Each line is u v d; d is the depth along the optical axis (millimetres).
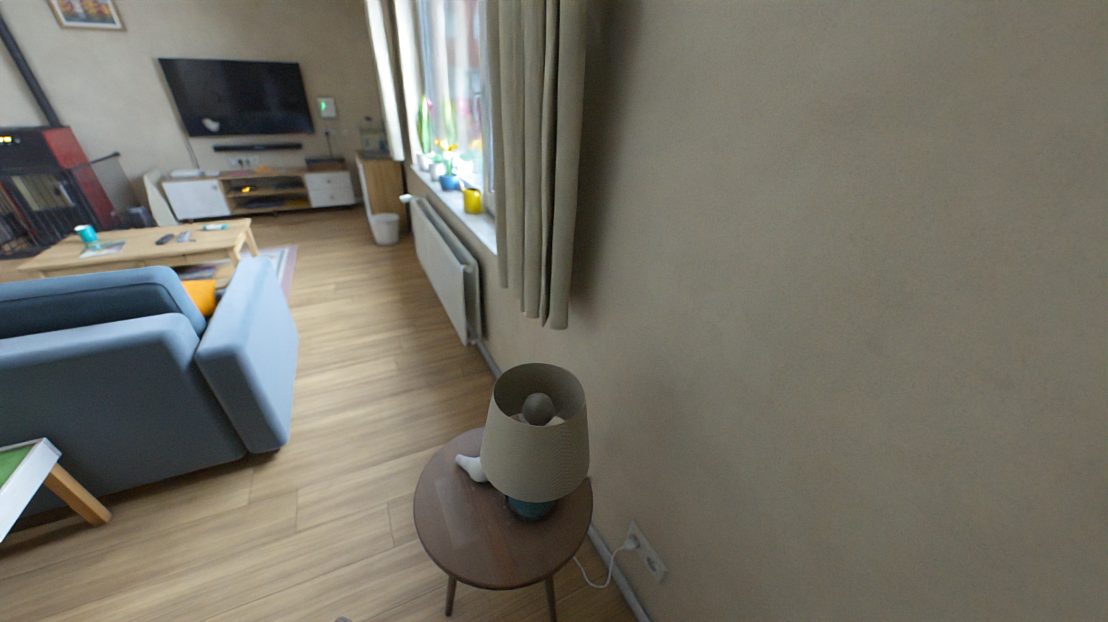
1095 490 307
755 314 582
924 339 397
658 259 755
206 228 2611
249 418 1390
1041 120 296
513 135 901
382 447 1632
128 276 1153
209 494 1398
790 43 455
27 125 3307
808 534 568
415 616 1106
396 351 2221
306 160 4425
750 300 585
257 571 1183
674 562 909
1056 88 286
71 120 3416
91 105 3425
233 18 3548
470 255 1888
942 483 405
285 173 4030
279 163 4322
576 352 1163
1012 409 345
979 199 338
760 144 518
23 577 1119
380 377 2020
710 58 557
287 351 1840
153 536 1253
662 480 890
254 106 3883
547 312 1055
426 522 812
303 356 2140
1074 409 310
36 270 2049
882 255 417
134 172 3802
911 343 408
